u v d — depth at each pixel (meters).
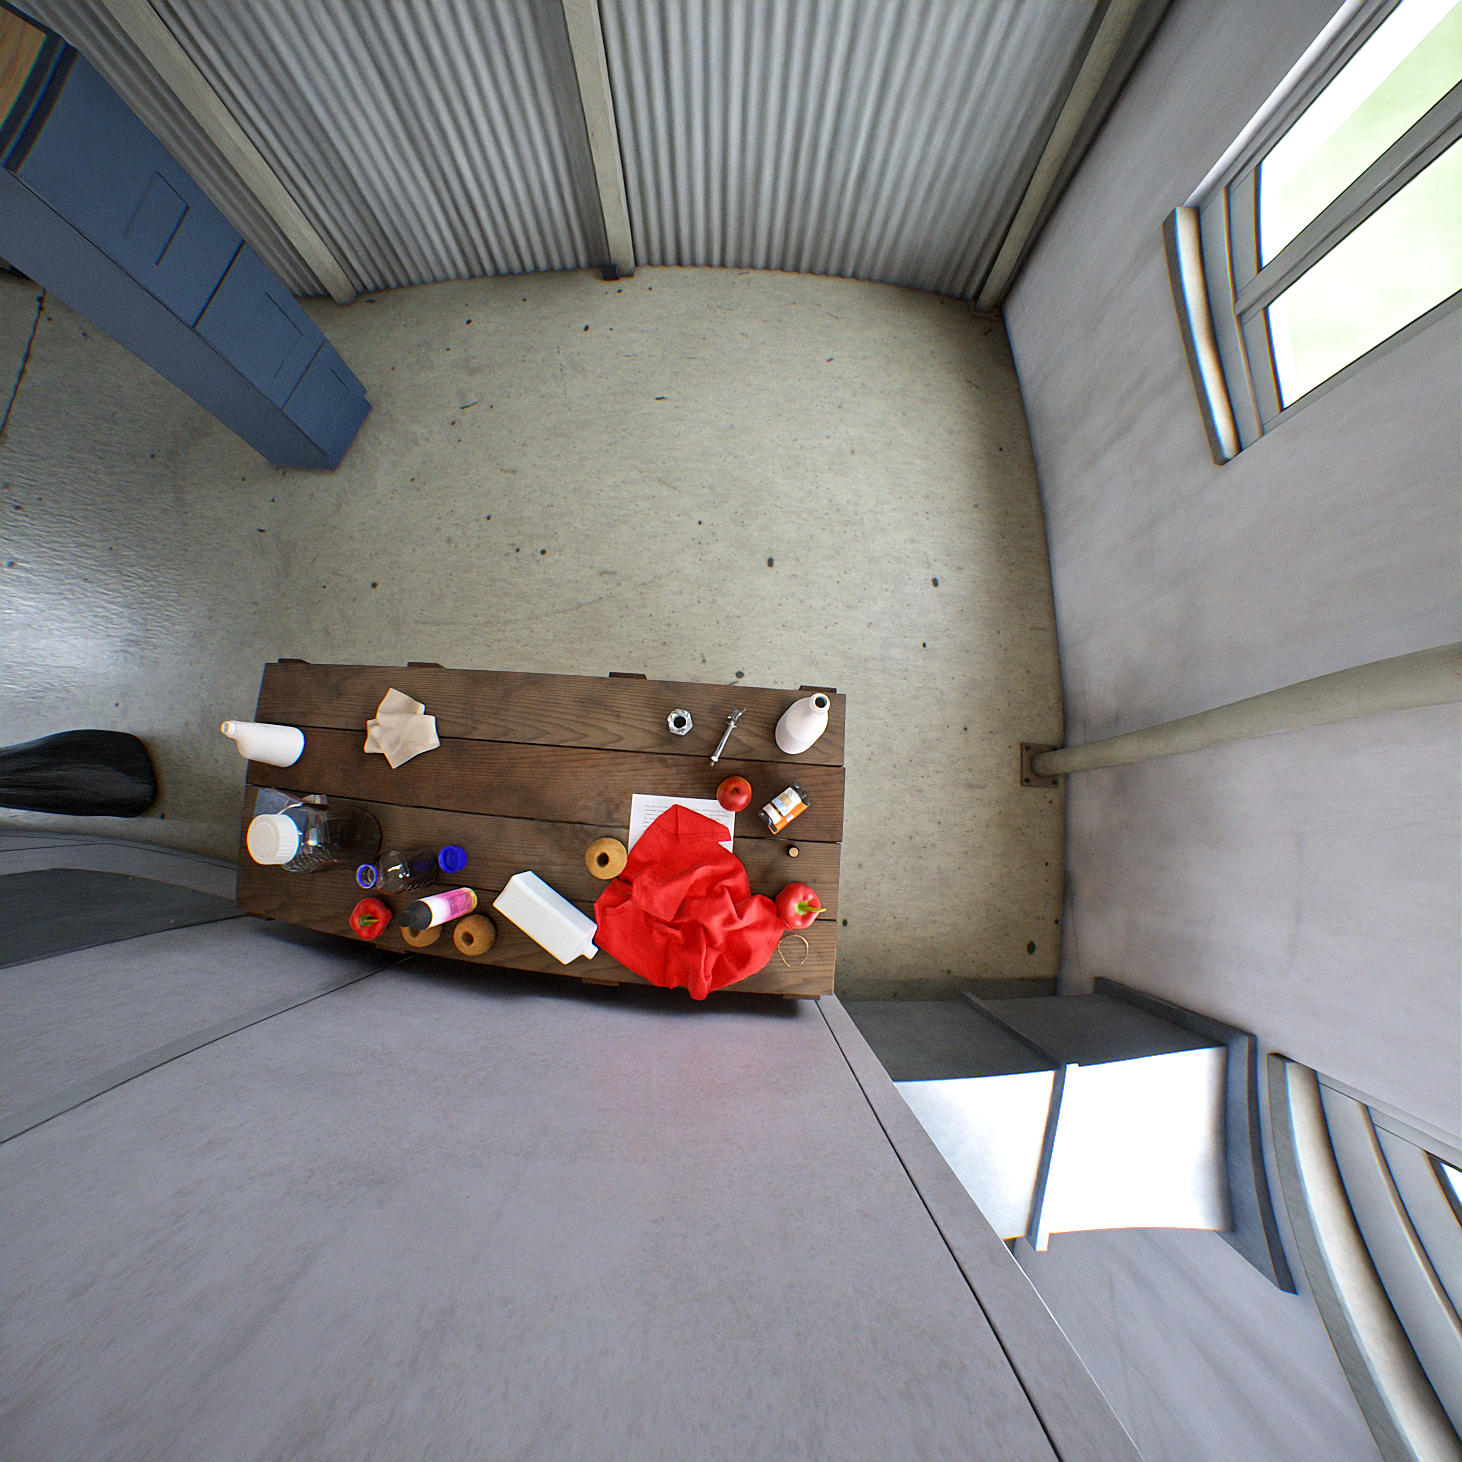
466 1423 0.208
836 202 1.588
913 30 1.181
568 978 1.018
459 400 1.806
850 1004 1.225
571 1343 0.242
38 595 1.675
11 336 1.859
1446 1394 0.654
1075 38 1.190
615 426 1.782
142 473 1.771
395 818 0.915
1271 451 0.828
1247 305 0.911
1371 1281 0.675
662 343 1.849
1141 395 1.175
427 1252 0.288
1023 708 1.640
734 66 1.238
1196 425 1.001
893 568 1.706
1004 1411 0.226
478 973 0.969
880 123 1.326
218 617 1.665
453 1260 0.286
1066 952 1.484
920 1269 0.312
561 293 1.901
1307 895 0.736
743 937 0.870
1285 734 0.806
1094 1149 0.791
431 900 0.751
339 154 1.472
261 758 0.829
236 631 1.656
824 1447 0.208
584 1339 0.245
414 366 1.841
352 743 0.935
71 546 1.712
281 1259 0.268
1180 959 1.017
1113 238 1.231
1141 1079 0.811
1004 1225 0.769
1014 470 1.781
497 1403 0.214
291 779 0.922
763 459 1.764
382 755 0.932
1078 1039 0.949
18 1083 0.407
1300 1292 0.717
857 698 1.637
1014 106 1.284
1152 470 1.169
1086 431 1.450
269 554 1.705
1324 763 0.728
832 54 1.209
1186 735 0.917
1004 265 1.665
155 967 0.633
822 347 1.855
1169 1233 0.888
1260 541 0.859
